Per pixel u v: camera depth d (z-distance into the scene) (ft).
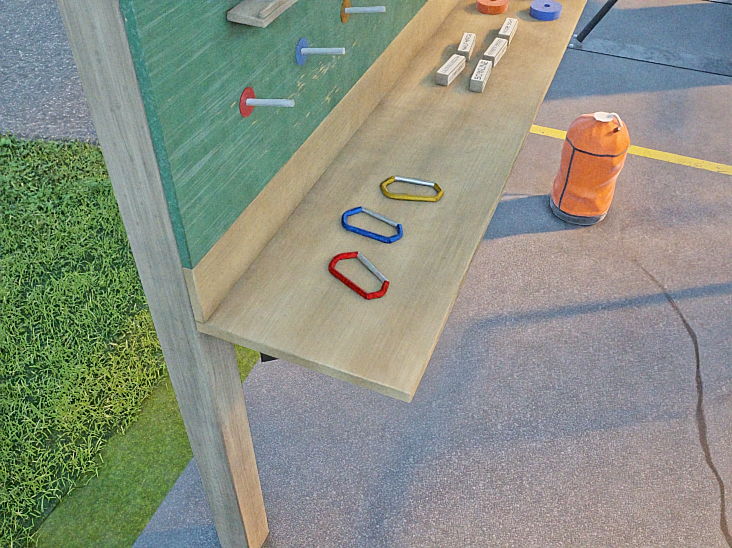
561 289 7.787
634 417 6.519
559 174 8.464
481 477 6.044
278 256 3.840
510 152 4.627
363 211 4.115
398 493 5.926
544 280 7.894
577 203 8.377
